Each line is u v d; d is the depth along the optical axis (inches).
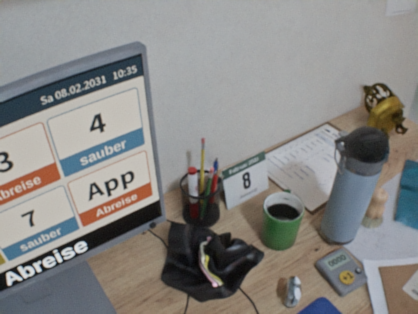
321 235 29.53
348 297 24.82
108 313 23.84
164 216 24.80
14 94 14.44
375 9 36.44
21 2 18.27
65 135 17.06
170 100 28.56
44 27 20.00
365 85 43.04
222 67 29.55
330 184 33.98
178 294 25.72
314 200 32.45
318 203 32.15
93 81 16.43
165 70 26.74
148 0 22.81
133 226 23.44
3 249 18.15
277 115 36.92
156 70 26.32
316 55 35.15
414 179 33.78
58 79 15.37
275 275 26.76
